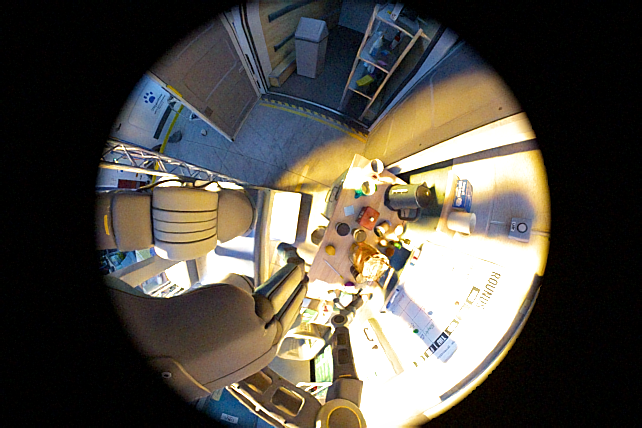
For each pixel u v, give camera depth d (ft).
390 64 1.868
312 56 2.703
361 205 2.065
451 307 0.795
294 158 4.496
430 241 1.547
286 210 4.136
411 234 2.010
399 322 1.360
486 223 0.737
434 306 1.010
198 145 3.721
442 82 0.834
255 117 3.999
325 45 2.416
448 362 0.413
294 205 4.150
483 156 0.791
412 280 1.557
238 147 4.101
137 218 0.185
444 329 0.718
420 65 1.175
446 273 1.069
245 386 0.224
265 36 1.469
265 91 3.715
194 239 0.396
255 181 4.409
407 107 1.926
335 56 3.813
